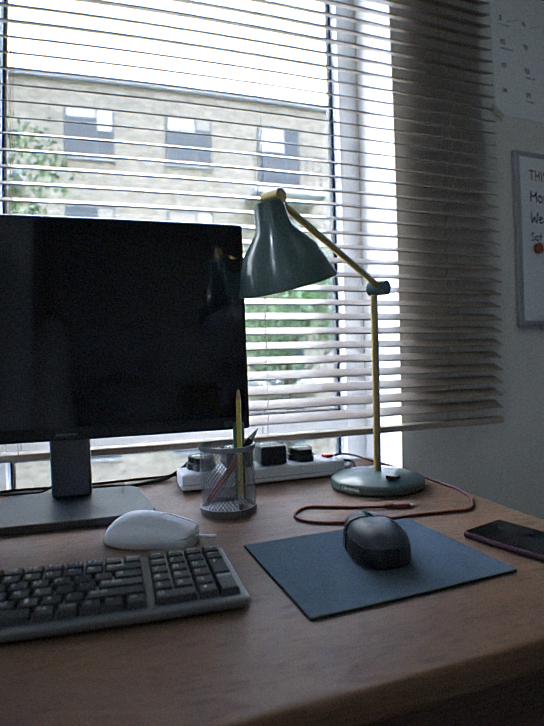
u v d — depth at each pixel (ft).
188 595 1.473
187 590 1.494
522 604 1.464
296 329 3.572
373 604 1.491
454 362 4.109
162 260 2.570
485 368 4.040
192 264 2.617
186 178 3.257
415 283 3.984
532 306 4.306
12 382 2.328
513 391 4.307
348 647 1.284
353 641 1.311
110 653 1.274
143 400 2.514
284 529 2.191
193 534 2.018
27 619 1.343
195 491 2.844
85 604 1.410
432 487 2.794
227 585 1.523
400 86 3.929
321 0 3.577
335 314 3.674
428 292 3.835
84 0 3.074
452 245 4.093
